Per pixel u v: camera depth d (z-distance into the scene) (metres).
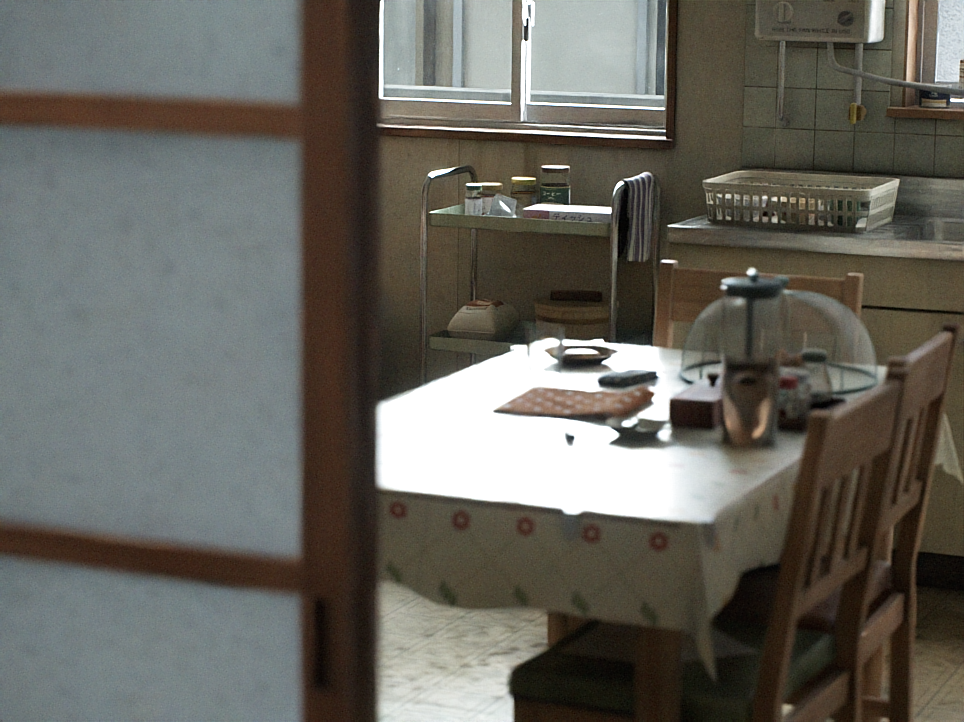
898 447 3.817
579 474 3.521
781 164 6.112
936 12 6.001
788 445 3.738
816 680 3.713
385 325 6.632
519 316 6.352
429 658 5.031
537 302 6.162
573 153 6.337
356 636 2.117
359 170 2.051
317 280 2.057
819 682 3.711
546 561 3.308
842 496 3.448
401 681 4.875
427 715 4.665
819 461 3.263
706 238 5.640
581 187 6.343
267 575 2.122
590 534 3.288
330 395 2.069
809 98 6.057
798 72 6.058
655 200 6.203
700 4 6.139
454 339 6.127
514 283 6.460
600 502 3.350
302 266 2.061
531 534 3.323
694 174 6.214
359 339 2.076
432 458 3.616
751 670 3.512
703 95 6.173
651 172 6.260
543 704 3.503
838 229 5.617
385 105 6.623
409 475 3.502
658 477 3.508
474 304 6.244
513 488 3.428
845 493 3.452
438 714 4.672
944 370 4.002
